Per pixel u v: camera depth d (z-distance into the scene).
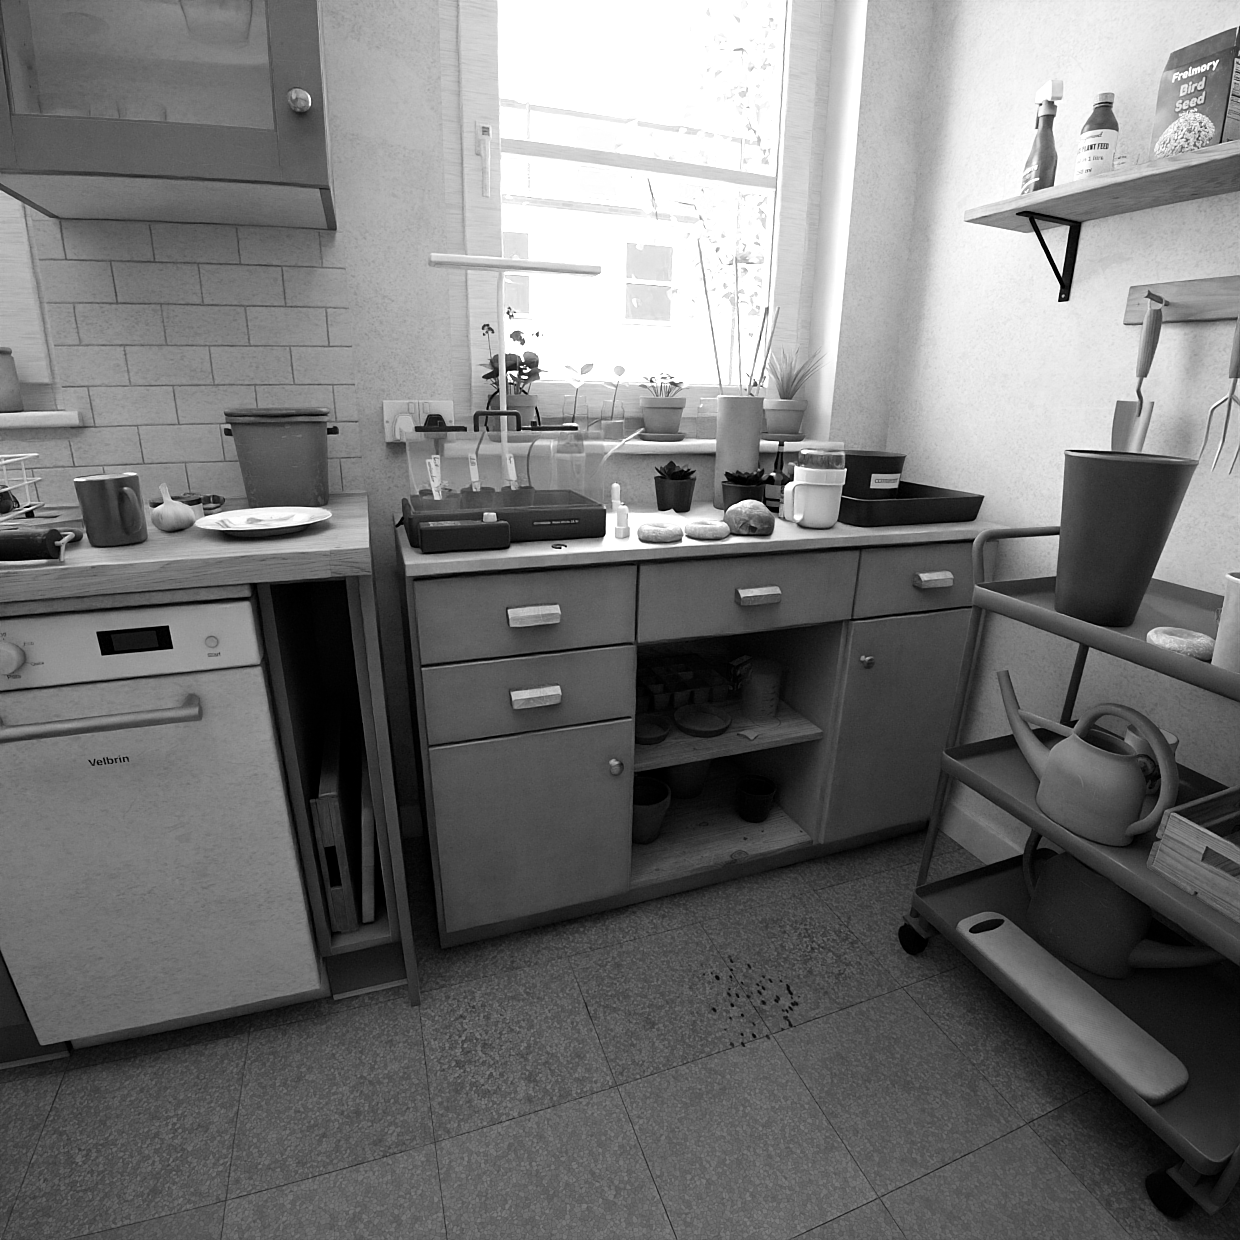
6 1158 0.940
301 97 0.938
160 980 1.055
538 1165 0.987
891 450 1.879
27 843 0.922
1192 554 1.175
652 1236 0.896
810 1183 0.964
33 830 0.920
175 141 0.927
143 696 0.919
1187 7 1.052
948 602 1.504
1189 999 1.098
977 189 1.513
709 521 1.310
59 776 0.911
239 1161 0.970
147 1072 1.098
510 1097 1.091
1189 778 1.170
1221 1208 0.898
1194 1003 1.090
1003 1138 1.021
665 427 1.659
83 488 0.889
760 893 1.576
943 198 1.607
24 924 0.953
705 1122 1.055
